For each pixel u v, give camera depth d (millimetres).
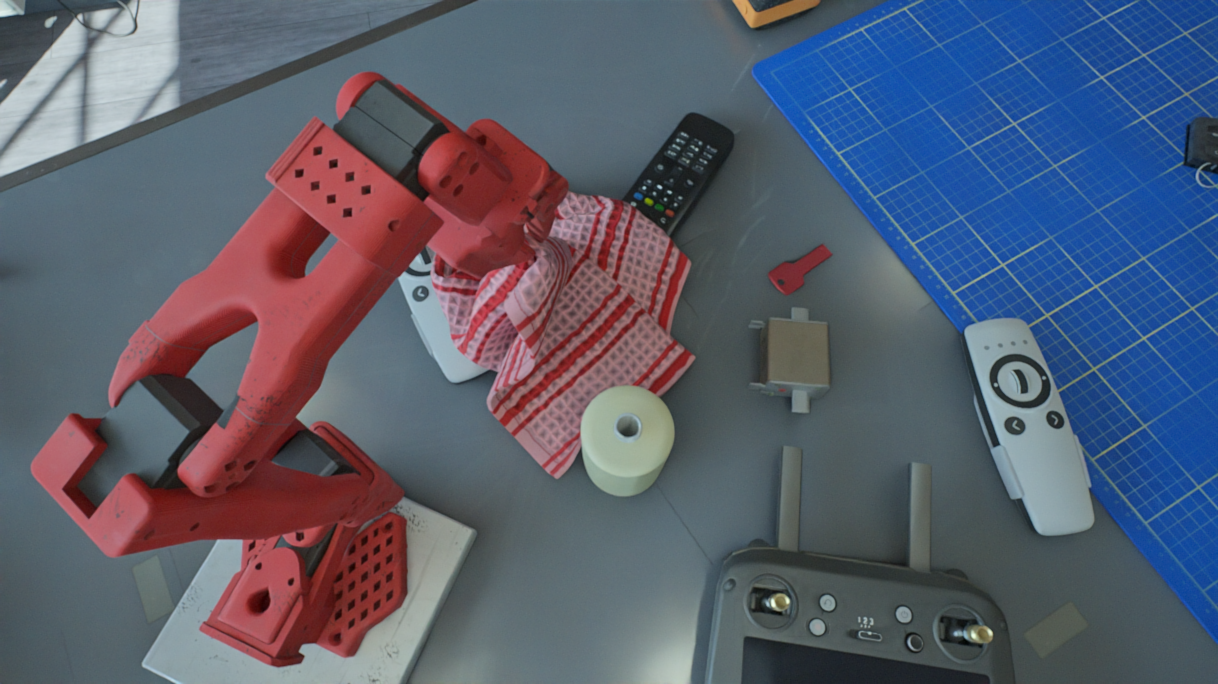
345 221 243
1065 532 475
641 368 520
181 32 1759
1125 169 600
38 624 469
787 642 425
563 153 608
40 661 461
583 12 666
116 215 582
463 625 469
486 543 489
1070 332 545
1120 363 536
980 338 518
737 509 498
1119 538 493
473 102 627
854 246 576
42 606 473
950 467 510
